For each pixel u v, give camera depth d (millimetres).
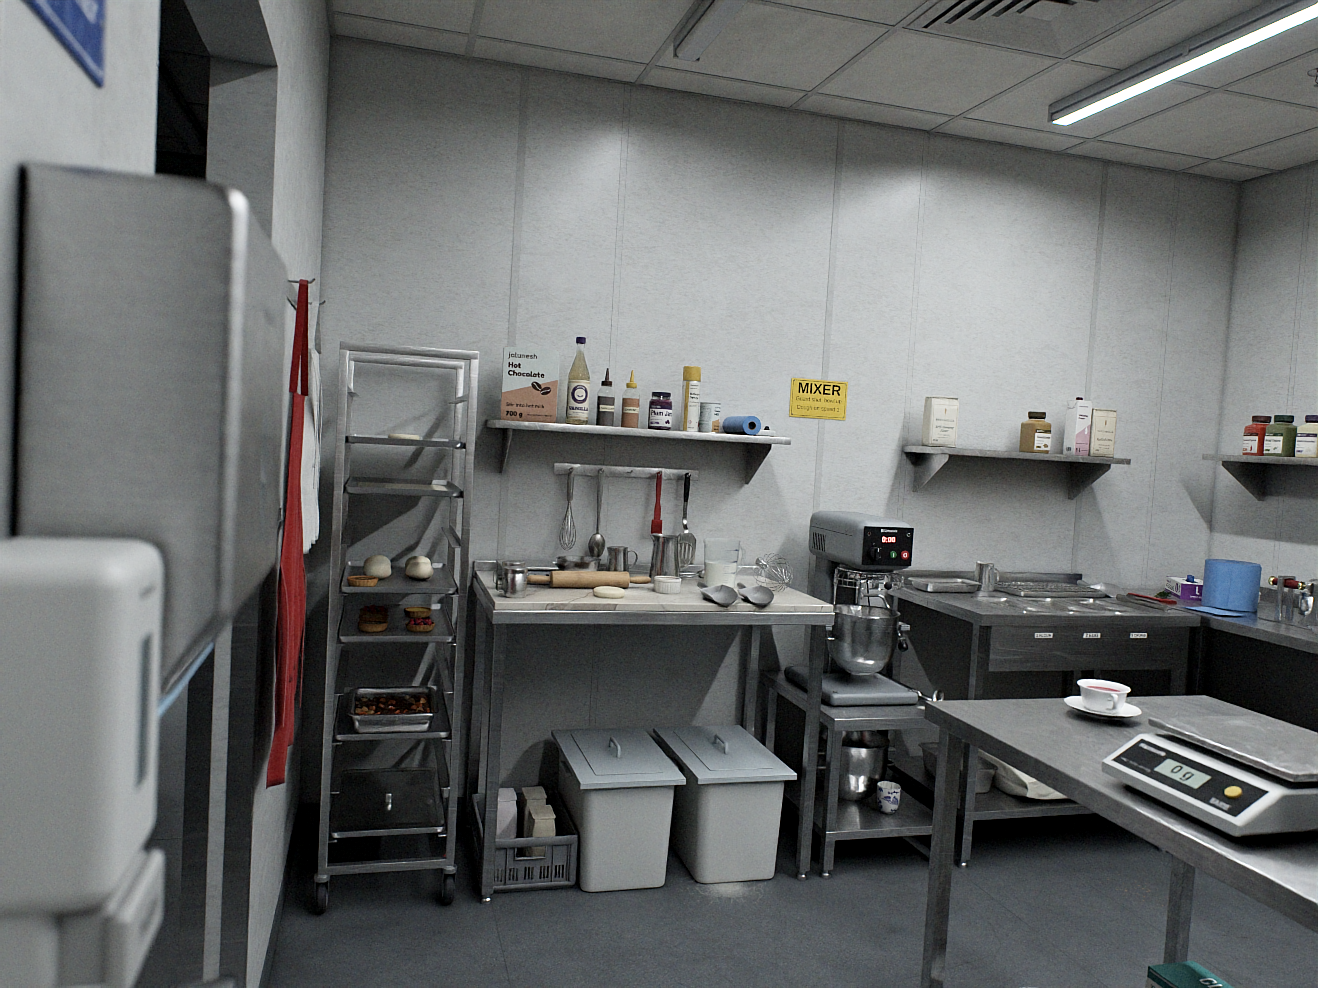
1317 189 3934
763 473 3761
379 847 3292
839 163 3764
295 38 2166
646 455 3629
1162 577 4311
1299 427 3746
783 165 3703
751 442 3440
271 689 2270
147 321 619
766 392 3743
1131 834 3802
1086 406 3926
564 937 2775
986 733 1890
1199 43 2841
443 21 3073
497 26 3087
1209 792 1471
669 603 3011
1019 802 3513
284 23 1947
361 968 2558
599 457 3581
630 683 3669
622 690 3662
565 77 3459
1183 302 4247
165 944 2617
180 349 625
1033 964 2778
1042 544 4129
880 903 3097
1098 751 1807
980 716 2003
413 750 3464
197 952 1939
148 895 570
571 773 3194
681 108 3581
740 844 3176
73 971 527
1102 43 2945
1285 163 3986
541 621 2898
